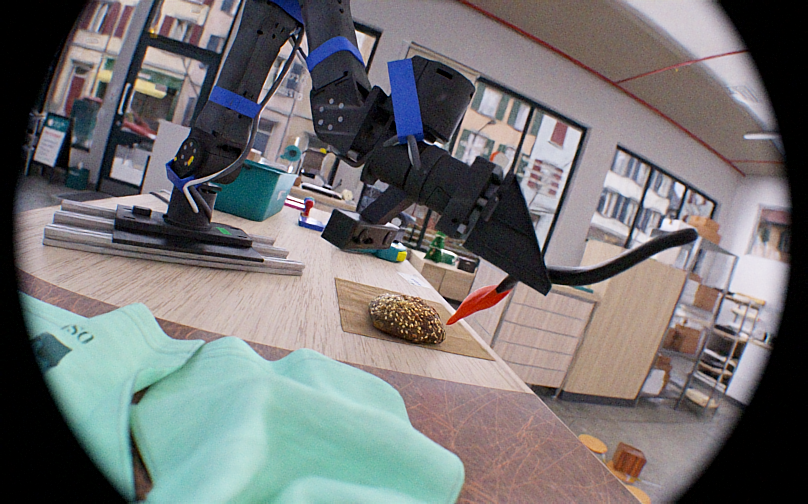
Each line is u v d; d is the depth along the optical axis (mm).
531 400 357
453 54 4730
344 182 4674
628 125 5555
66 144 3678
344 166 4642
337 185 4654
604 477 247
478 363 425
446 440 248
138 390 182
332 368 258
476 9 4565
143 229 413
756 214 5936
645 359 2726
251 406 146
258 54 430
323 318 409
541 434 293
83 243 344
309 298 459
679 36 3626
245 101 442
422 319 428
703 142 5830
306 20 382
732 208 6462
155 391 190
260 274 487
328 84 358
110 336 192
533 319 2399
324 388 230
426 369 364
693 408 3141
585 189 5538
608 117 5440
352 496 136
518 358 2424
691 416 2897
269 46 438
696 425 2689
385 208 339
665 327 2724
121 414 142
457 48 4729
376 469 173
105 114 3868
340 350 344
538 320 2410
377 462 173
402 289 666
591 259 2723
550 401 2505
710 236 2970
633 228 6033
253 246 547
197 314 315
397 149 323
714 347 4430
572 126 5717
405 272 837
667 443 2237
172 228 437
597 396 2659
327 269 632
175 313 301
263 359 267
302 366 251
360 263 773
